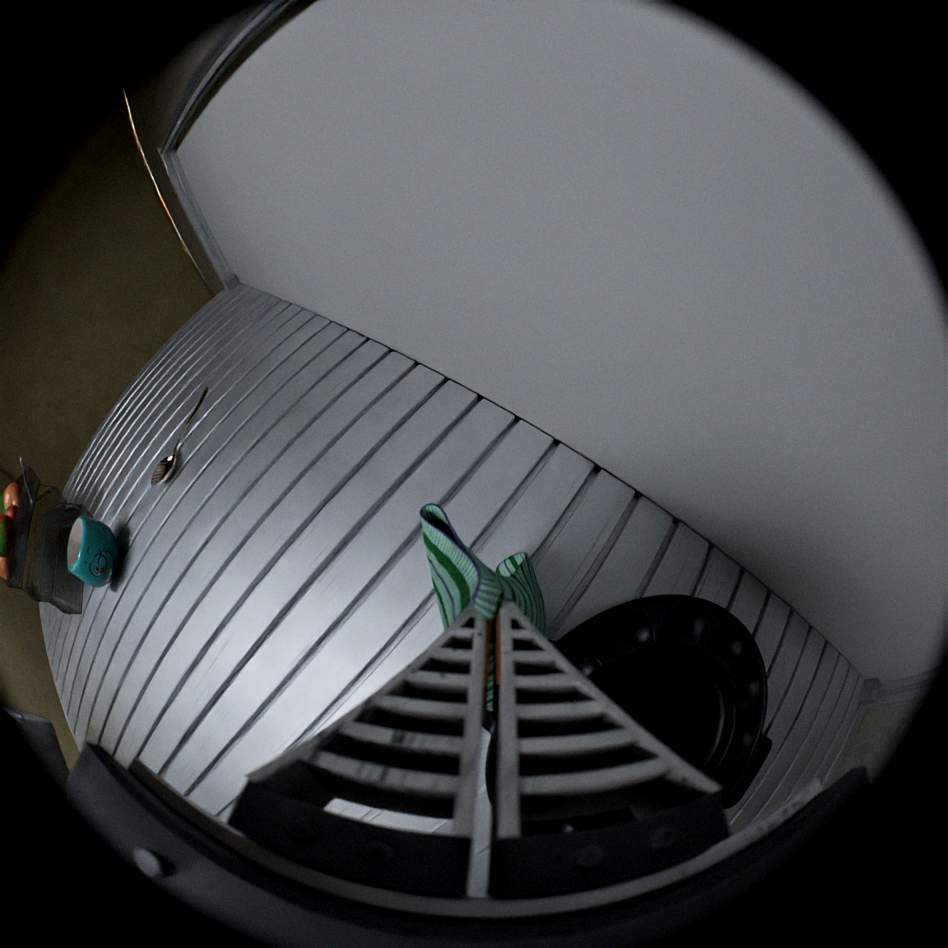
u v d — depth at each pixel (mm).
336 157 218
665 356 210
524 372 341
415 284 336
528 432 403
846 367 93
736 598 280
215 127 201
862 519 124
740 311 138
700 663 250
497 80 98
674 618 273
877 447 91
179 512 401
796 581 229
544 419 382
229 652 303
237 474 419
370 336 508
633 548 327
